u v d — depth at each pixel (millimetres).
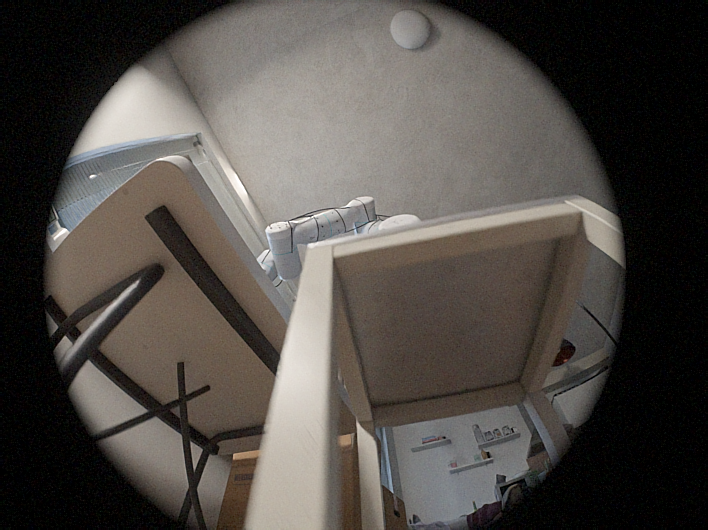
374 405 531
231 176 1891
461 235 292
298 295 248
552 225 282
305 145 1899
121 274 434
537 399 447
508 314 398
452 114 1761
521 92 1638
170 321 492
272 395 615
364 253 305
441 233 297
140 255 414
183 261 385
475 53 1528
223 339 515
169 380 598
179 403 501
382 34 1504
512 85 1619
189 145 1591
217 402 640
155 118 1237
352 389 446
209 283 408
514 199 2080
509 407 3461
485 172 1973
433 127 1815
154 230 358
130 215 376
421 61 1585
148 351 543
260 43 1533
